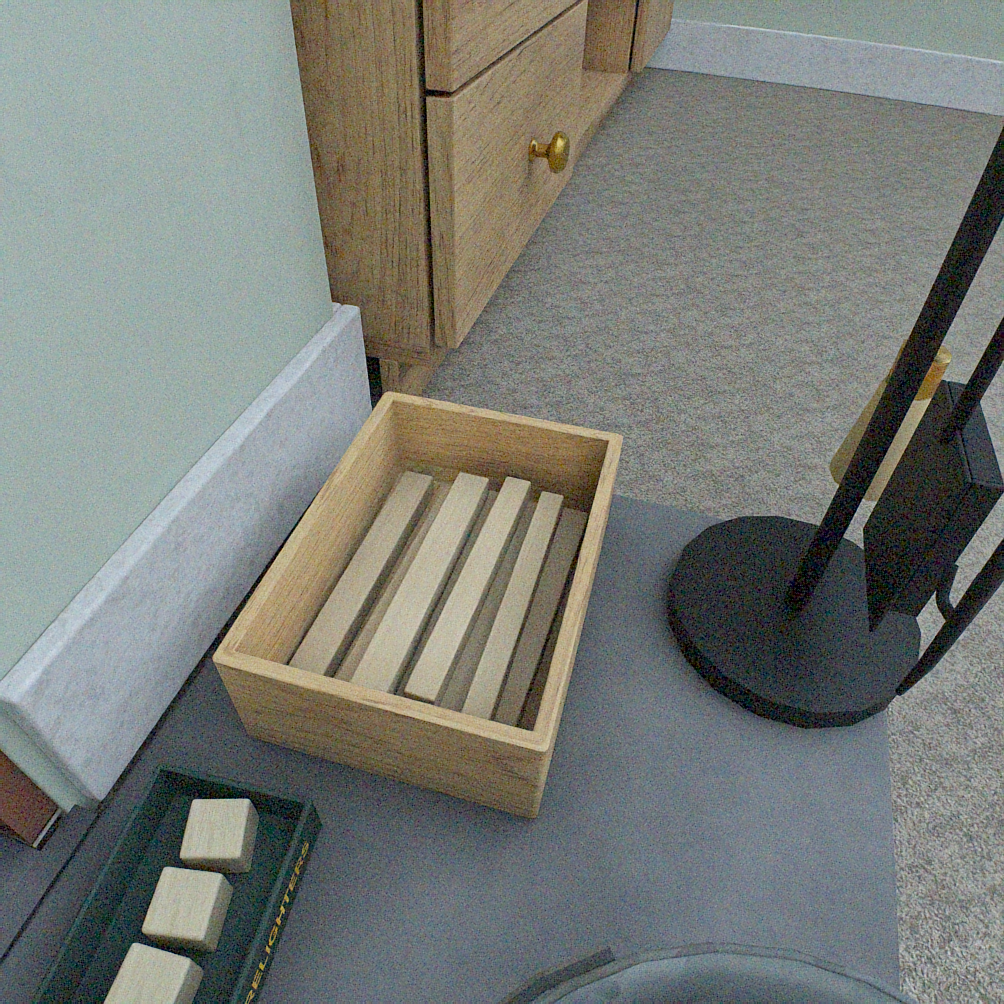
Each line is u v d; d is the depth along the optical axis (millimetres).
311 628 403
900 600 351
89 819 346
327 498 405
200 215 345
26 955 302
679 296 773
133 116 290
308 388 464
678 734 387
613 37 1115
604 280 794
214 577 407
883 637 413
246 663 327
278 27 365
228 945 306
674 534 493
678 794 363
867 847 344
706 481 562
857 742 385
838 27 1347
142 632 354
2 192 242
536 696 394
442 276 503
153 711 378
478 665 370
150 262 321
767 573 446
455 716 311
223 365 393
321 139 458
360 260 512
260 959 289
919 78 1348
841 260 849
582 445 456
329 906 322
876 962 308
